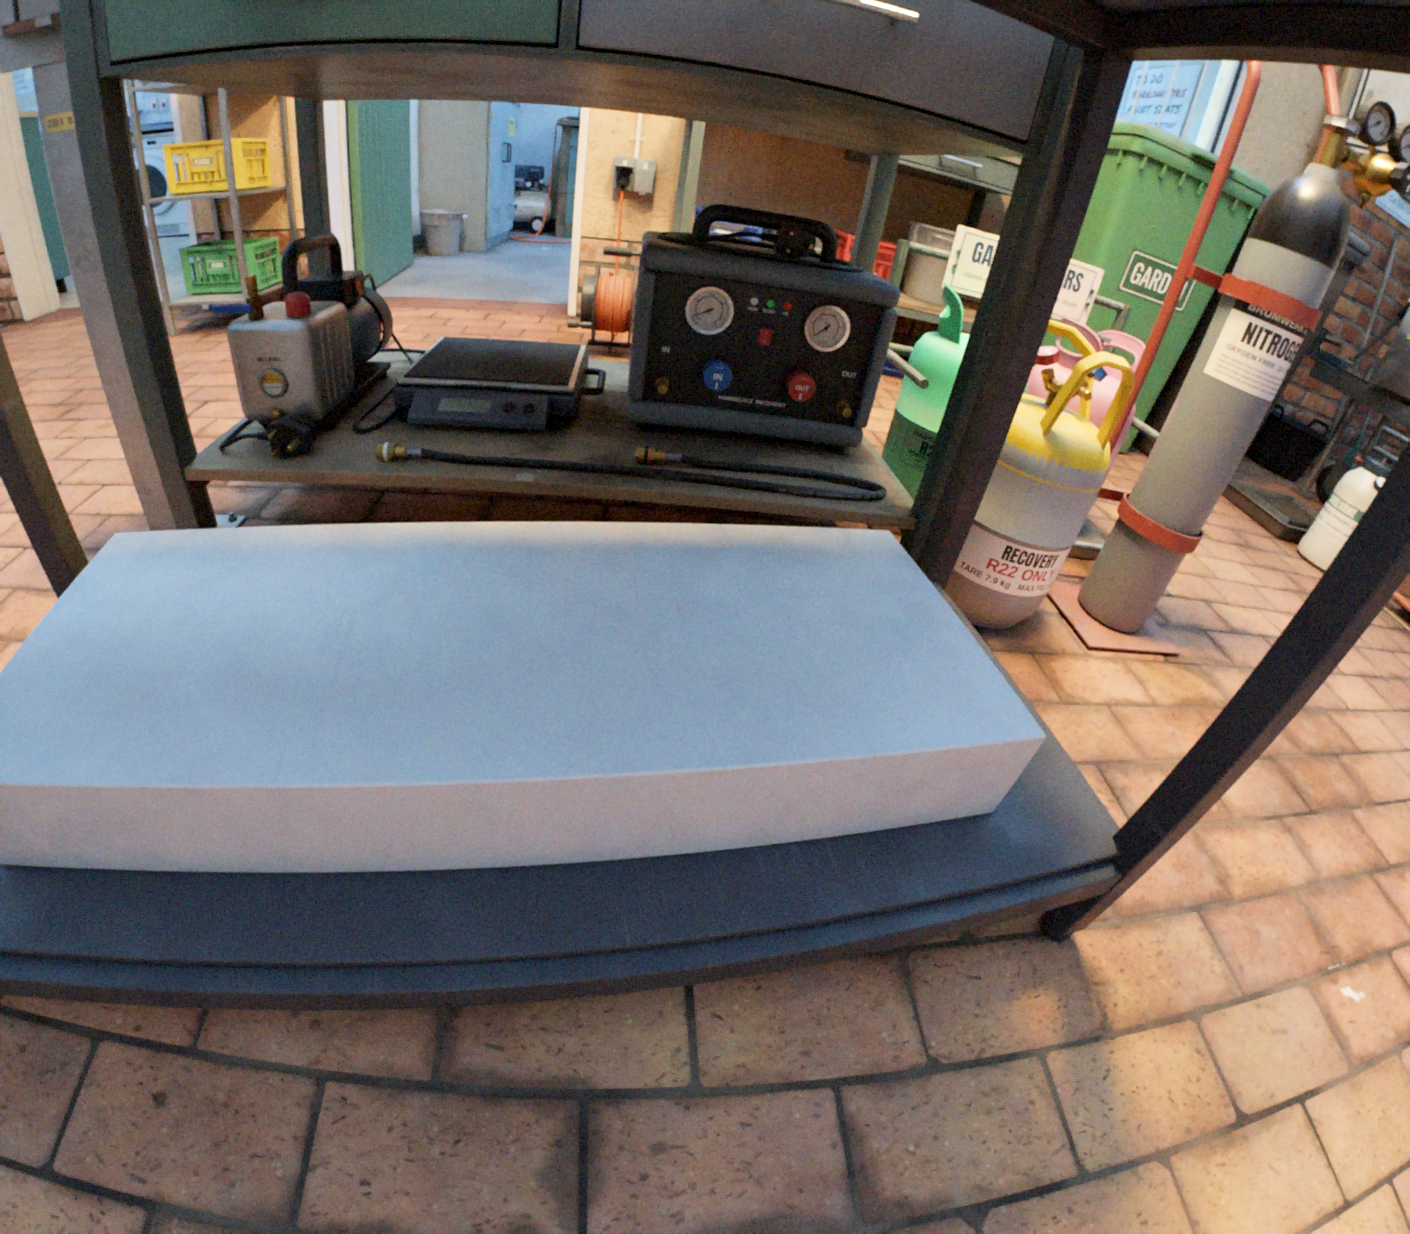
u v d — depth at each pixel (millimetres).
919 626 553
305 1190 350
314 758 359
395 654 439
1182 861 681
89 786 311
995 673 515
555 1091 443
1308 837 727
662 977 408
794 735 431
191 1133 357
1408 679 1161
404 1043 449
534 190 4609
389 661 433
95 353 682
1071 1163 418
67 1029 384
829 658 501
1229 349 758
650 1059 472
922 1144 432
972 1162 421
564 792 388
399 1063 436
